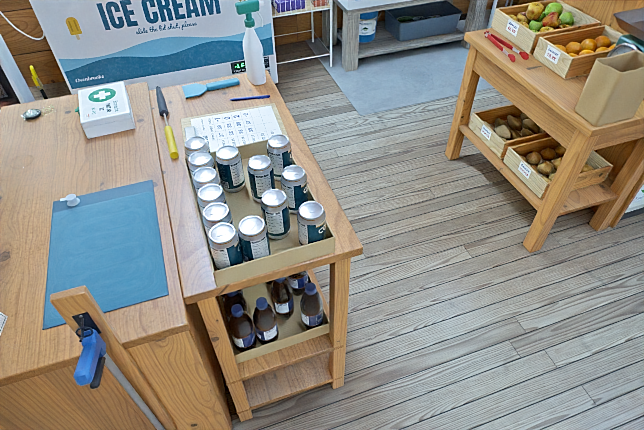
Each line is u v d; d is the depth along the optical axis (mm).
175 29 2645
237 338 1380
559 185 1869
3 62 2528
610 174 2190
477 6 3344
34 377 968
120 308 1032
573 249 2170
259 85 1659
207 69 2873
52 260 1125
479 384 1720
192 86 1638
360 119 2932
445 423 1623
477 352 1810
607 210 2152
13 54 3079
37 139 1478
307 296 1407
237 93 1623
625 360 1781
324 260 1108
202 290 1040
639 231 2245
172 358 1094
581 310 1938
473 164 2611
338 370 1613
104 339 932
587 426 1612
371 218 2324
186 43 2720
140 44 2636
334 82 3254
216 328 1185
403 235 2242
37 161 1400
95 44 2556
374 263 2124
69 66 2589
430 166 2602
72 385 1033
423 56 3500
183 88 1629
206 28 2699
